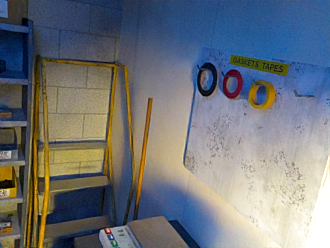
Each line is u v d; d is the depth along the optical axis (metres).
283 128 1.113
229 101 1.356
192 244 1.570
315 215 1.026
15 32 2.204
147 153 2.091
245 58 1.275
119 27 2.503
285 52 1.128
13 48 2.224
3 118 2.076
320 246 1.020
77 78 2.467
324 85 0.986
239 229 1.329
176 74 1.769
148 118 1.740
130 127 2.192
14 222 2.386
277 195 1.138
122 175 2.479
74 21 2.352
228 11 1.392
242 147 1.287
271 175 1.160
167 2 1.860
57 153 2.562
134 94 2.281
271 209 1.162
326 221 1.000
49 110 2.443
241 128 1.292
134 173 2.138
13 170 2.328
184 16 1.699
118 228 1.522
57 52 2.357
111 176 2.516
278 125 1.132
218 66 1.422
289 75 1.094
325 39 1.003
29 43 1.966
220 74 1.410
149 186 2.063
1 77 1.966
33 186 2.425
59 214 2.715
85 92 2.524
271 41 1.182
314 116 1.013
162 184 1.909
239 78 1.271
